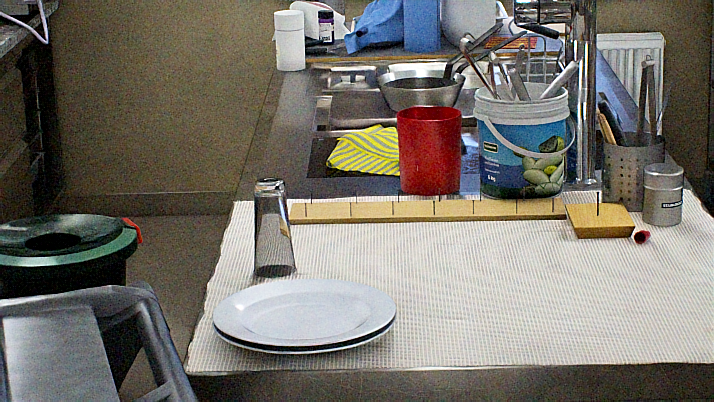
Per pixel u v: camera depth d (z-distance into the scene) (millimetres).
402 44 4825
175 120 6155
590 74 3268
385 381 2418
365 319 2531
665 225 3042
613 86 4234
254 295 2632
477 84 4460
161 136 6174
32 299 2225
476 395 2423
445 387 2420
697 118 6127
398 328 2571
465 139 3739
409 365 2424
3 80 5340
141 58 6084
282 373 2417
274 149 3705
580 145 3308
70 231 4454
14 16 5495
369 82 4435
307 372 2416
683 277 2761
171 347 2072
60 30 6055
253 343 2459
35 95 6013
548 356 2440
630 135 3219
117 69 6098
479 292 2722
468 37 4720
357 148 3651
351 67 4614
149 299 2246
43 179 6111
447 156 3268
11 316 2201
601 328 2541
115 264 4305
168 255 5790
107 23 6045
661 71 5974
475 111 3240
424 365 2422
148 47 6071
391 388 2422
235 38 6057
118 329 2209
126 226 4416
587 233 2978
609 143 3135
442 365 2416
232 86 6112
